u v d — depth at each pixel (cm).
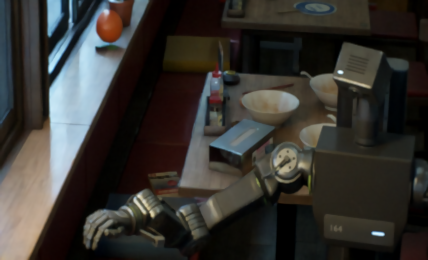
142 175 434.8
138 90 516.4
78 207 376.7
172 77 531.2
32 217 279.9
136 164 443.6
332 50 723.2
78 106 346.2
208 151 380.3
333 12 523.2
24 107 328.3
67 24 407.1
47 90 335.7
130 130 474.8
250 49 559.9
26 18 320.7
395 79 305.7
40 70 324.2
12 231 273.1
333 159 295.6
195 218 297.9
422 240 388.6
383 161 292.5
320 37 513.8
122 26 395.2
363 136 296.8
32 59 323.2
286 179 300.0
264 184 301.3
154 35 551.0
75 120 336.2
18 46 320.1
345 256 322.2
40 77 324.6
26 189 293.9
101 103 350.1
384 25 605.3
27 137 324.1
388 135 305.2
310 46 729.1
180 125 479.7
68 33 396.9
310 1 537.9
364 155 293.4
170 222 281.7
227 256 480.5
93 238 257.3
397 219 296.0
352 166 294.9
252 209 304.5
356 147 297.6
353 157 294.2
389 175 293.2
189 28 597.6
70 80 366.1
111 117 435.7
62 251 353.3
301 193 353.2
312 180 298.1
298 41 657.6
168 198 404.7
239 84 437.5
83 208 385.6
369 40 596.1
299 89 434.2
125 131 473.8
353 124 311.0
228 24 509.7
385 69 288.8
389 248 300.5
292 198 353.2
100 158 415.0
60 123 334.3
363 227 299.0
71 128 330.8
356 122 297.8
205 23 605.9
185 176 362.4
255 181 301.1
